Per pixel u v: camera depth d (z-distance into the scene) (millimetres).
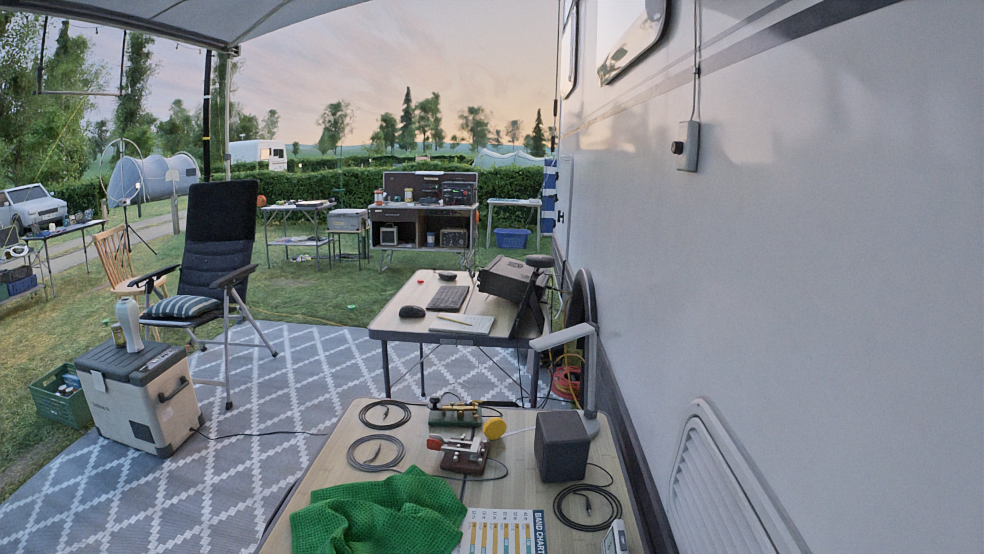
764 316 446
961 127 167
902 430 220
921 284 217
